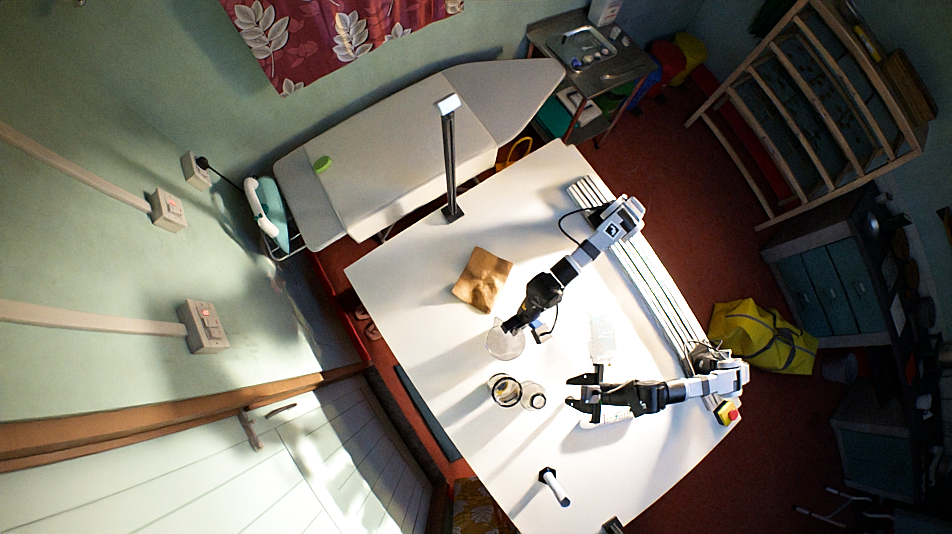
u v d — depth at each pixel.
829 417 1.721
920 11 0.475
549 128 1.806
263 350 0.856
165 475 0.411
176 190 0.782
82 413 0.274
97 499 0.262
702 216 2.025
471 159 1.141
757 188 1.837
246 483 0.589
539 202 1.236
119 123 0.594
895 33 0.683
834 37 1.051
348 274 1.187
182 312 0.581
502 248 1.203
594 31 1.338
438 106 0.614
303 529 0.648
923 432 0.900
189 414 0.486
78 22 0.379
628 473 1.047
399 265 1.193
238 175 1.194
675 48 1.848
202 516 0.427
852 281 1.300
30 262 0.269
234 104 0.910
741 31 1.617
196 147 0.946
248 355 0.771
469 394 1.110
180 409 0.471
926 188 0.875
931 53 0.534
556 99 1.846
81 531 0.209
